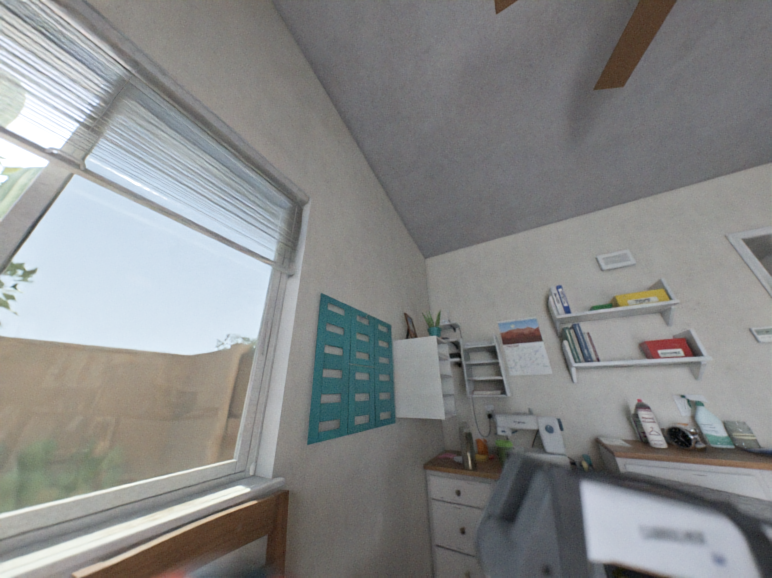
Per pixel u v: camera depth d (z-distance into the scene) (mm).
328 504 883
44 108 524
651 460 1186
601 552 203
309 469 847
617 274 1864
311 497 829
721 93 1401
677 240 1760
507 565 203
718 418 1337
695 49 1272
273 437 778
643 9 925
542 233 2250
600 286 1890
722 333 1500
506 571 200
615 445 1382
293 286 1013
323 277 1145
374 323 1431
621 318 1761
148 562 436
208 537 523
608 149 1695
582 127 1604
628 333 1713
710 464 1097
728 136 1565
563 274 2046
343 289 1264
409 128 1713
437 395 1374
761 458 1095
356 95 1585
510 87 1474
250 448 766
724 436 1301
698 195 1791
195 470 638
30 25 523
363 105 1627
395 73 1474
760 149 1605
